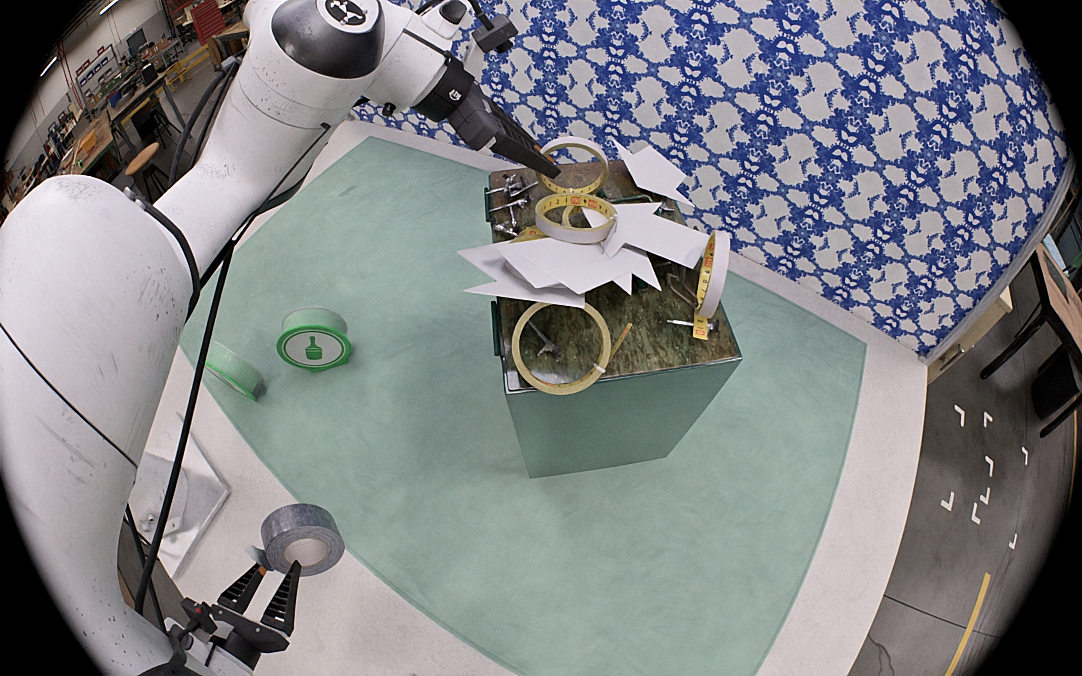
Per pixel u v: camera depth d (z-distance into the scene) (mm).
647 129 786
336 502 628
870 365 715
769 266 856
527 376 353
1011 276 412
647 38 627
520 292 345
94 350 68
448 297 848
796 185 676
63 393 54
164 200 185
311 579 551
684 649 481
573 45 717
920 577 965
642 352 380
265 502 622
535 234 430
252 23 198
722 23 528
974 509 1040
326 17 186
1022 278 1753
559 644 503
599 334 392
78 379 61
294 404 729
